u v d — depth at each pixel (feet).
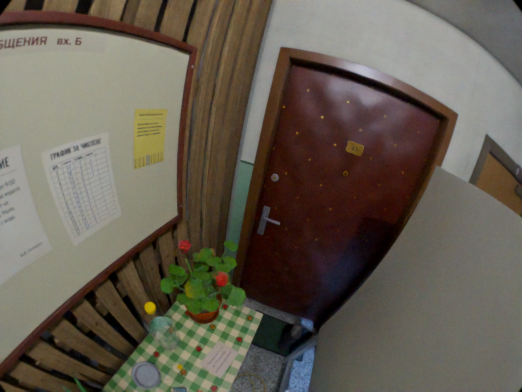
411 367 0.636
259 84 2.764
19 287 0.343
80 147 0.717
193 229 2.620
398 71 1.902
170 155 1.592
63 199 0.683
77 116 0.623
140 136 1.165
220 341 2.092
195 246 2.848
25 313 0.336
